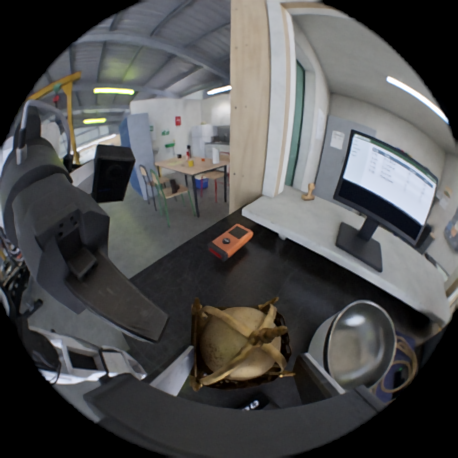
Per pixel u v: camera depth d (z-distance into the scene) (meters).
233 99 0.428
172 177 3.807
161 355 0.186
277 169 0.472
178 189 1.950
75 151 1.433
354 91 0.980
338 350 0.164
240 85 0.373
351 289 0.291
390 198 0.198
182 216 2.192
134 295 0.059
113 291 0.052
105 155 0.093
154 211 2.322
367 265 0.263
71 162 0.078
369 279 0.248
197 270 0.371
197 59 1.727
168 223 1.925
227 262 0.395
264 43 0.202
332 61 0.548
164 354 0.189
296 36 0.284
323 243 0.340
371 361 0.096
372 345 0.128
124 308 0.050
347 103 1.375
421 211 0.125
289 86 0.301
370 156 0.210
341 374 0.113
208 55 1.704
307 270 0.364
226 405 0.110
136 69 1.769
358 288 0.288
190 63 2.020
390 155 0.166
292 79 0.293
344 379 0.098
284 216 0.442
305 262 0.388
